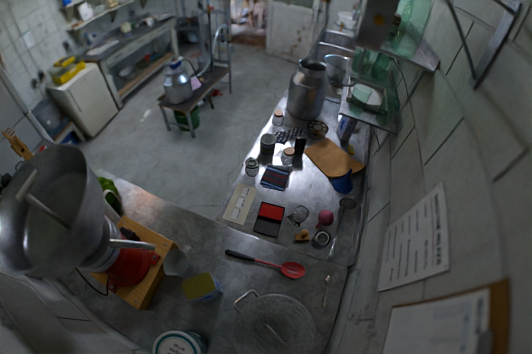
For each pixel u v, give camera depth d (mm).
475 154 308
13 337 186
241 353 513
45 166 423
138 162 2214
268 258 855
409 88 743
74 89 1831
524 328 100
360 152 1217
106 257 501
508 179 211
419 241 429
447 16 438
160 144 2370
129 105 2791
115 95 2532
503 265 179
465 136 350
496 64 247
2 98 765
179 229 902
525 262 141
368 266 676
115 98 2553
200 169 2197
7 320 210
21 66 1354
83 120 2119
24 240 355
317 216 980
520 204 177
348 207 1002
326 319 721
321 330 696
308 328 559
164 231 891
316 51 2210
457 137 381
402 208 583
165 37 3547
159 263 738
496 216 224
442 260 322
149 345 620
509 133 218
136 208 942
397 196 644
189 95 2126
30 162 383
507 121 224
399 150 731
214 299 751
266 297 614
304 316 581
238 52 3757
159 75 3258
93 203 378
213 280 625
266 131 1268
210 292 604
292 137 1245
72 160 450
